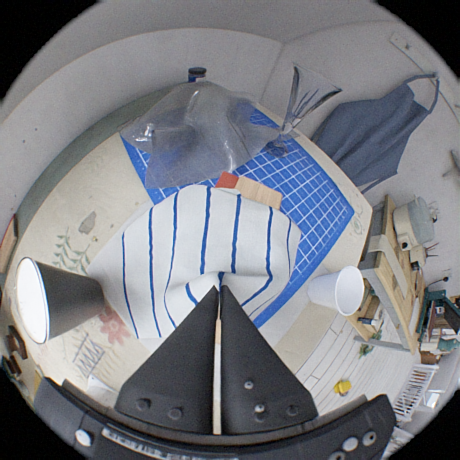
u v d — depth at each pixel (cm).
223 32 22.0
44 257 13.3
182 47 22.1
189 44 22.2
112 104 25.0
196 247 18.6
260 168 27.3
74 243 16.4
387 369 104.5
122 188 21.0
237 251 19.2
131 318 16.0
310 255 24.4
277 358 5.3
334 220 28.0
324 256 25.0
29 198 13.6
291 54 41.3
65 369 7.7
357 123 49.0
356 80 33.1
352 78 33.7
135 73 21.5
